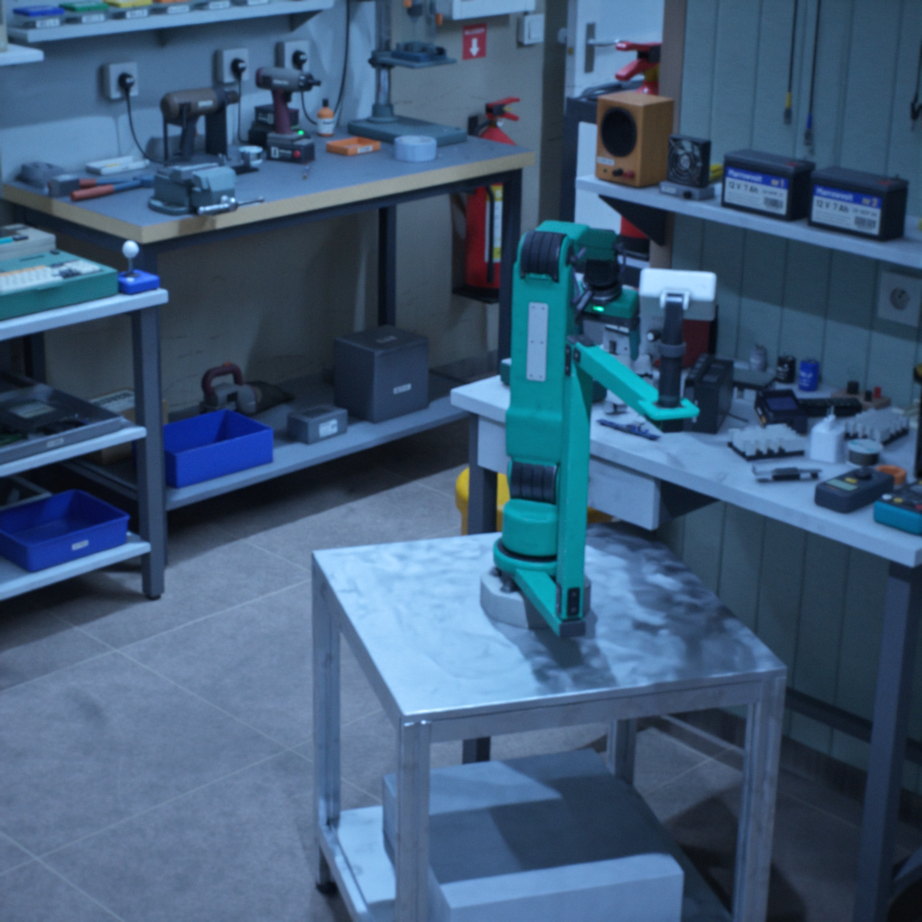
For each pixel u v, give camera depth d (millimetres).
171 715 4064
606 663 2889
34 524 4582
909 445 3303
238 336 5479
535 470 2956
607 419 3405
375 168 5001
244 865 3537
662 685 2836
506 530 3004
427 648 2927
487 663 2883
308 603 4588
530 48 5997
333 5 5377
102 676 4225
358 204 4887
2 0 4418
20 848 3580
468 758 3798
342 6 5400
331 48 5412
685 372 3658
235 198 4668
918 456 3139
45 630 4433
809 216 3298
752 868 2996
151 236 4428
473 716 2769
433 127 5360
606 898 3049
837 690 3761
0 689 4162
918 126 3346
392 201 4966
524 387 2916
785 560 3779
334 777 3377
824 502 3029
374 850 3310
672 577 3183
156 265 4491
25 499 4768
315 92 5413
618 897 3055
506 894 3009
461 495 4187
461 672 2855
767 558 3811
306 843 3609
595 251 3021
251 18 5192
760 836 2988
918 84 3254
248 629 4453
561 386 2897
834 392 3516
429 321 6000
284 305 5569
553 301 2857
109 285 4280
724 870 3543
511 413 2932
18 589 4294
